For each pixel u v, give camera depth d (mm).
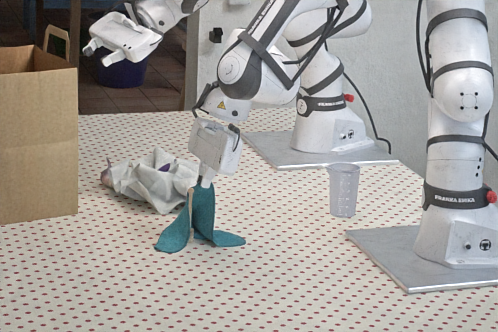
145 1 2698
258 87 2248
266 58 2242
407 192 2786
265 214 2585
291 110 3506
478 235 2317
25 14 9194
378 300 2153
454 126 2346
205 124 2417
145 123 3283
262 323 2032
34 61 2704
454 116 2229
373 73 3998
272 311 2083
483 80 2221
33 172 2460
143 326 1998
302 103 3043
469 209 2317
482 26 2282
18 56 2677
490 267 2305
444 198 2311
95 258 2287
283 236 2456
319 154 3023
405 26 4011
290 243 2418
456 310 2125
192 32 3848
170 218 2531
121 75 7384
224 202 2652
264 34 2234
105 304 2078
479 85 2213
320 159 2980
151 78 7751
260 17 2252
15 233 2399
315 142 3033
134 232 2437
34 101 2441
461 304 2153
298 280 2228
